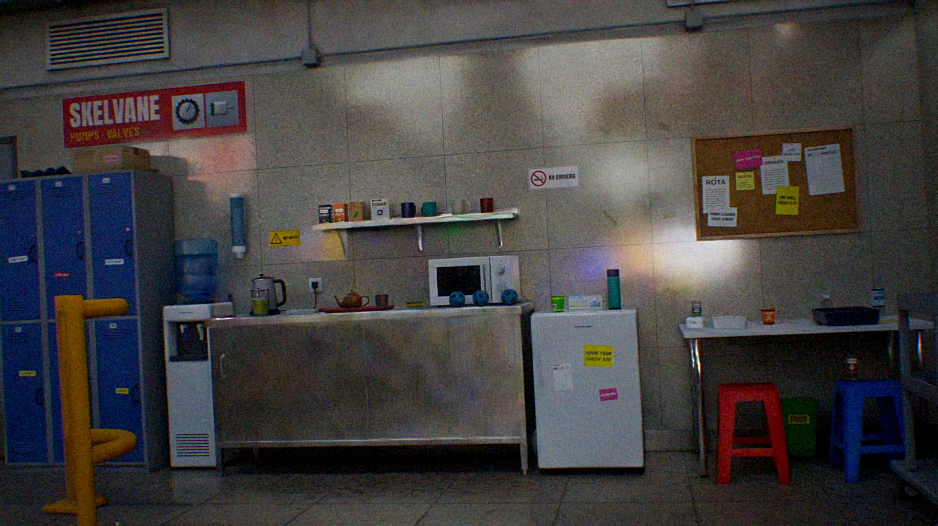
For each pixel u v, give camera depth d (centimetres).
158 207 572.5
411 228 562.7
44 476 549.3
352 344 509.0
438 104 559.8
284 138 577.9
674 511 403.4
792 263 521.8
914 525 362.2
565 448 483.7
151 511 450.7
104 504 470.0
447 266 513.4
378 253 566.5
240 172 583.3
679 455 519.9
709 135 528.2
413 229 562.5
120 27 596.6
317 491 477.1
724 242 528.7
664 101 535.1
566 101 545.6
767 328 463.8
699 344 464.7
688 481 457.2
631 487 451.2
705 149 529.4
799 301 521.1
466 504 435.0
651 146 536.4
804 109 520.8
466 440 496.5
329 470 528.4
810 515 385.0
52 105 608.0
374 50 560.1
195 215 588.8
